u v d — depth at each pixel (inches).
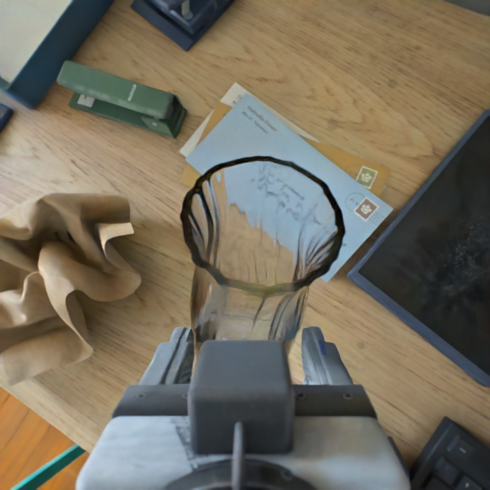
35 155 19.48
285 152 17.78
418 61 18.07
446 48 18.02
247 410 4.46
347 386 6.01
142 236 18.21
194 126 18.80
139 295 17.77
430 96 17.75
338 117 18.07
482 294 15.84
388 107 17.88
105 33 20.16
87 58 20.04
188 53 19.45
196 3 18.54
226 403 4.45
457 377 15.79
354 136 17.85
